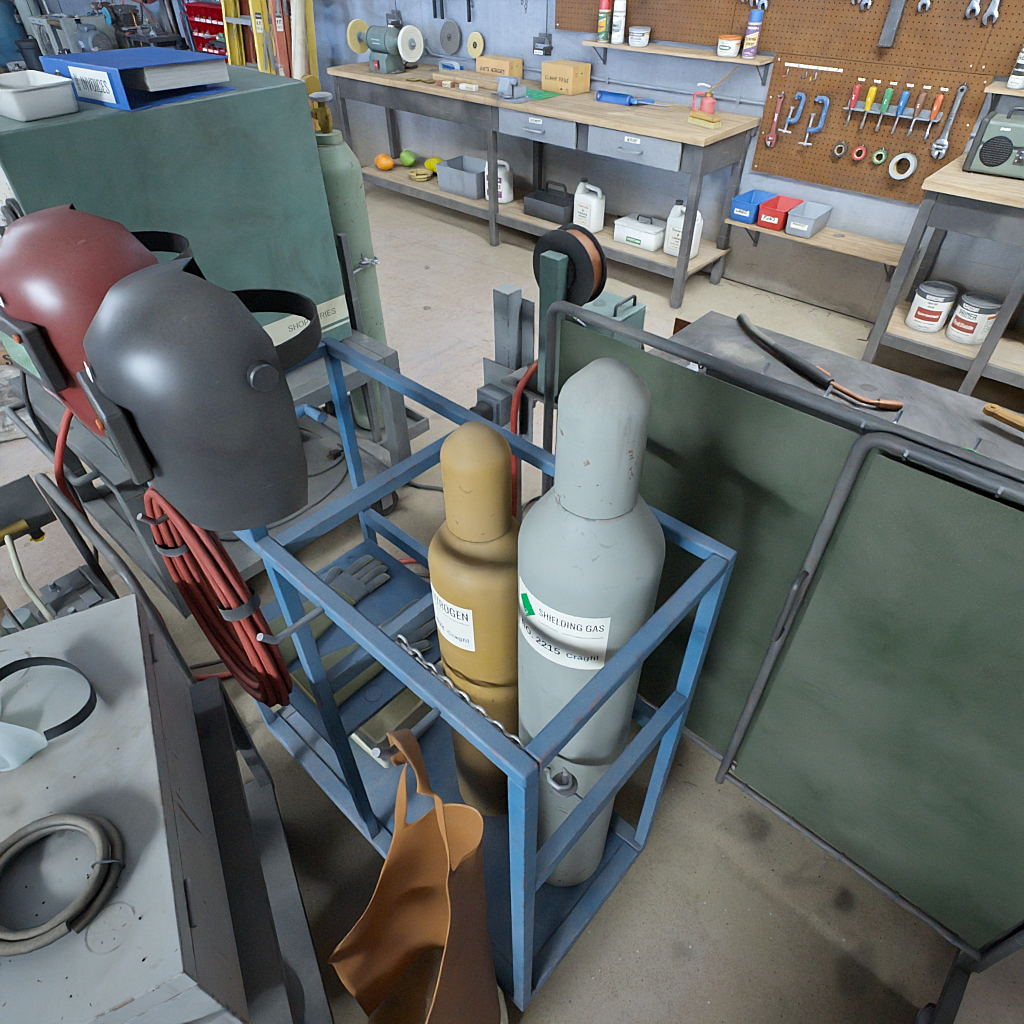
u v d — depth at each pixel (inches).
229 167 65.43
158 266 28.99
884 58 124.25
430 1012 36.81
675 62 150.83
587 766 43.49
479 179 187.21
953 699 41.50
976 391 129.18
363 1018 56.90
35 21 321.76
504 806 61.34
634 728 76.78
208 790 46.78
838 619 44.48
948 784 45.16
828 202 143.87
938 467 34.64
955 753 43.47
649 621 32.40
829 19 126.94
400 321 153.59
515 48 176.55
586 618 33.19
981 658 38.80
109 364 26.26
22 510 67.52
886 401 63.76
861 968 59.23
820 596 44.54
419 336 148.08
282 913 55.85
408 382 49.05
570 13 160.64
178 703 45.91
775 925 61.80
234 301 27.04
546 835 51.66
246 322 27.19
